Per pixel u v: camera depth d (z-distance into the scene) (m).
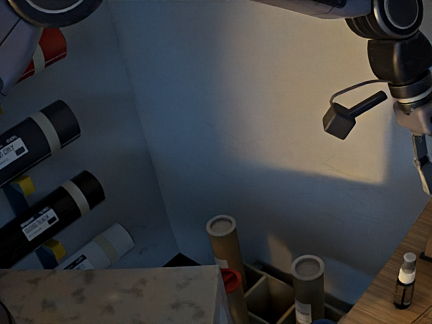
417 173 0.990
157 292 0.791
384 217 1.126
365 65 0.946
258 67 1.163
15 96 1.311
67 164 1.516
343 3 0.380
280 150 1.267
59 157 1.486
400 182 1.037
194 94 1.396
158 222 1.905
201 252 1.905
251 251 1.637
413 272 0.672
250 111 1.268
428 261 0.788
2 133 1.209
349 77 0.991
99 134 1.579
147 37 1.406
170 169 1.723
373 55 0.439
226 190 1.544
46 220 1.319
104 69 1.519
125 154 1.687
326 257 1.367
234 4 1.104
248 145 1.348
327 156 1.159
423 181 0.504
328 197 1.231
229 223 1.417
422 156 0.495
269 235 1.510
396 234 1.125
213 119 1.396
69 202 1.367
